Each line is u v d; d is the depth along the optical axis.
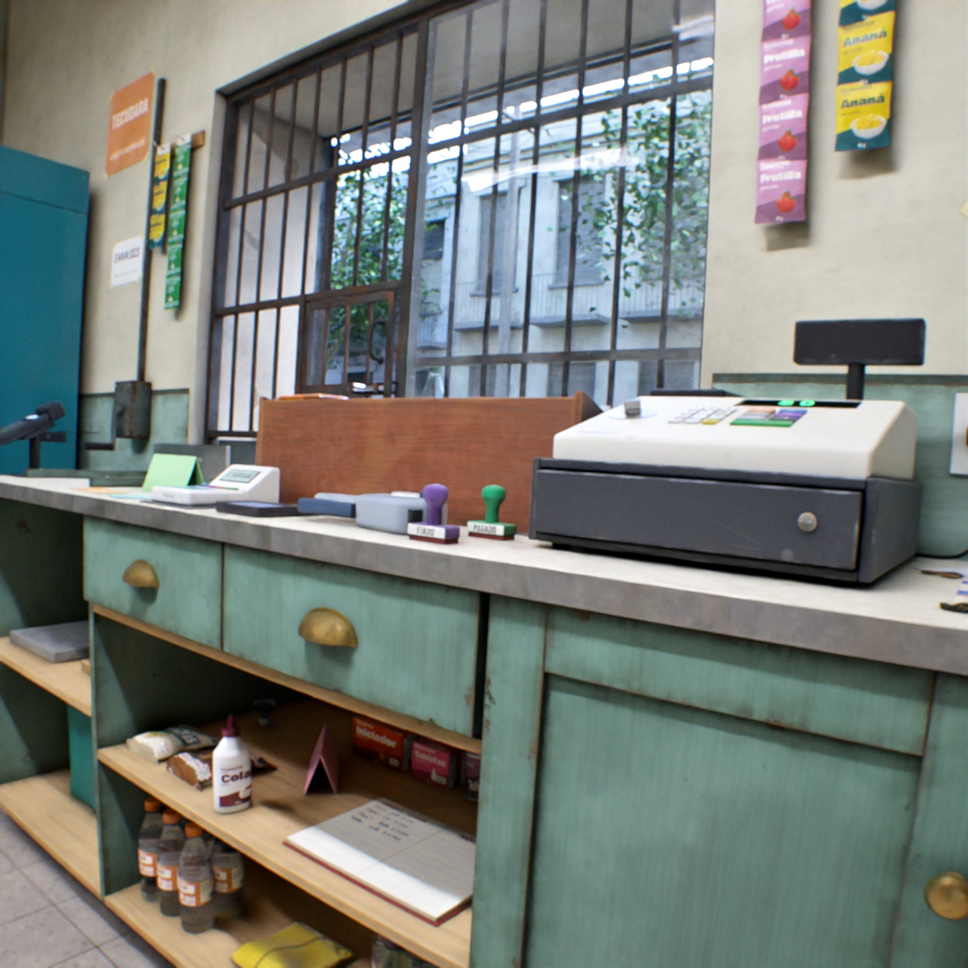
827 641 0.569
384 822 1.183
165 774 1.310
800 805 0.602
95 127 2.503
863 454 0.685
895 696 0.550
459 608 0.803
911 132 1.019
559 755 0.744
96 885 1.449
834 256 1.097
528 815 0.759
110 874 1.422
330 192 2.491
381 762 1.438
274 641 0.995
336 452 1.256
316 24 1.779
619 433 0.854
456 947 0.885
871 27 1.008
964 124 0.977
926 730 0.536
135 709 1.448
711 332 1.223
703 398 0.991
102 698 1.389
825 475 0.687
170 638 1.194
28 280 2.281
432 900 0.968
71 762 1.825
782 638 0.590
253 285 2.248
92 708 1.388
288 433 1.330
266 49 1.902
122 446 2.392
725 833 0.642
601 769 0.716
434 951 0.874
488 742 0.786
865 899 0.570
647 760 0.686
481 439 1.075
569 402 0.988
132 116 2.337
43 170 2.270
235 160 2.138
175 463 1.460
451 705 0.815
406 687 0.853
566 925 0.745
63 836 1.624
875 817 0.566
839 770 0.583
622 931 0.706
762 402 0.918
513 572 0.745
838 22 1.036
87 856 1.553
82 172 2.372
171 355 2.196
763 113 1.113
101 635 1.379
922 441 1.036
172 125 2.187
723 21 1.175
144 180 2.289
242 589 1.033
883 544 0.711
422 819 1.202
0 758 1.836
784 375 1.154
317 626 0.906
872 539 0.662
